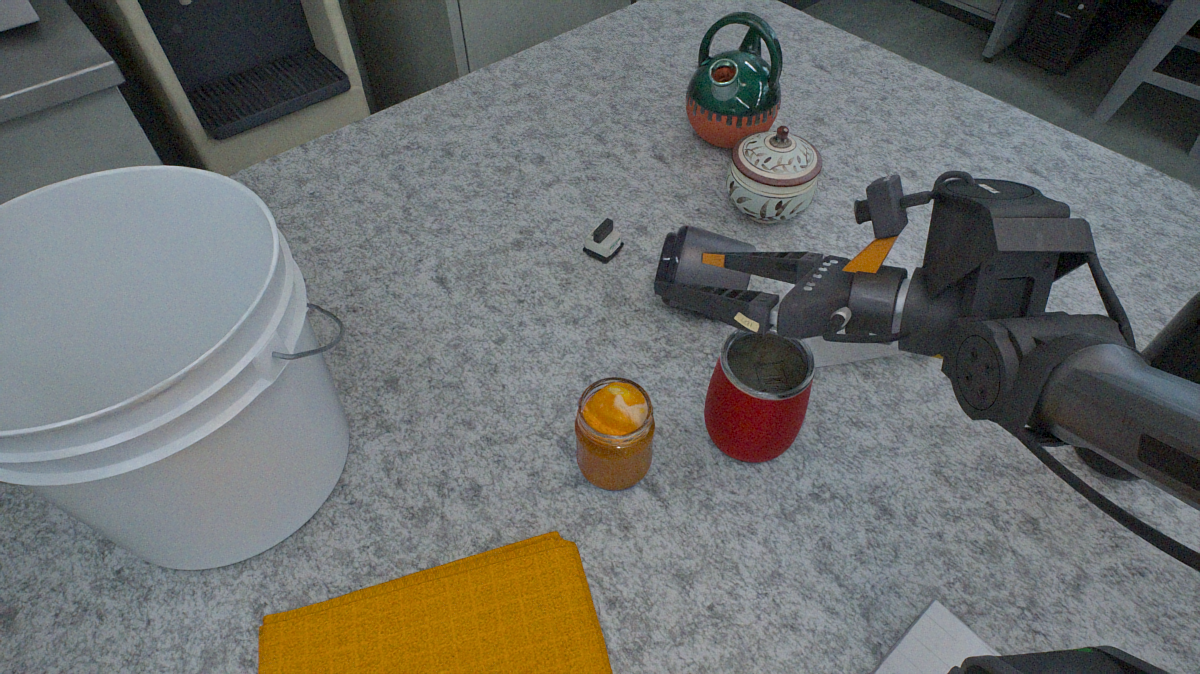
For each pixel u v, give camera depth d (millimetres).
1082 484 321
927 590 587
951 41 2573
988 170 942
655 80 1084
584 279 814
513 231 866
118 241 579
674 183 925
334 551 607
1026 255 411
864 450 671
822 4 2755
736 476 653
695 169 944
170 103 1123
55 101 848
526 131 999
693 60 1121
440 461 663
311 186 921
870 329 485
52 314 571
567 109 1034
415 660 539
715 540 614
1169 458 291
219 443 480
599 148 974
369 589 573
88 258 574
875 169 944
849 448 672
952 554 606
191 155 1281
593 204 898
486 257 837
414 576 579
